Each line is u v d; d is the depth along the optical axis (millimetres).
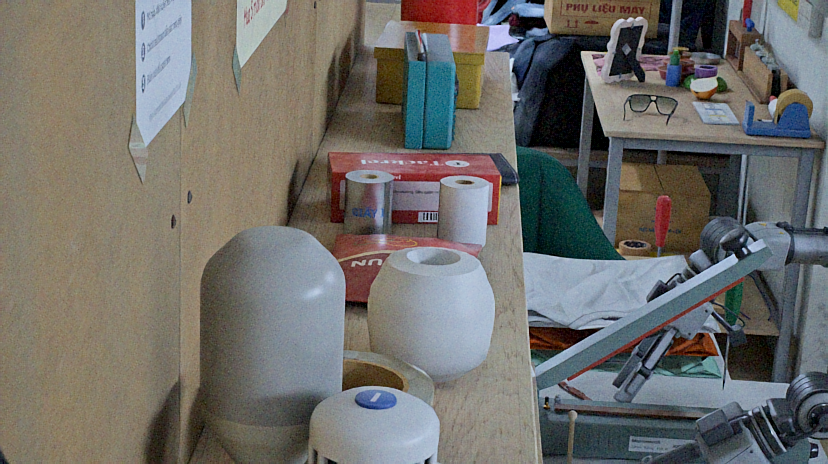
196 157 951
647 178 5236
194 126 938
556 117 5622
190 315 963
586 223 3873
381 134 1821
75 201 659
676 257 2962
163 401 889
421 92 1742
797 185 4355
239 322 838
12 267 571
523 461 1009
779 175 4902
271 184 1334
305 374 850
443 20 2176
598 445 2204
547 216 3932
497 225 1499
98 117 691
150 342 840
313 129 1679
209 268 855
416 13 2183
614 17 5613
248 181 1189
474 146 1787
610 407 2238
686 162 5580
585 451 2208
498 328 1235
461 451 1019
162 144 841
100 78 691
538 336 2670
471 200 1410
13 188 567
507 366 1161
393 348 1110
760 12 5389
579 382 2489
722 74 5132
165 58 834
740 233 2134
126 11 735
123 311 767
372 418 801
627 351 2664
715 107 4611
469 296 1104
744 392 2482
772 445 1892
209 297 848
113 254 737
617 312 2739
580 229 3875
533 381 1857
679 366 2695
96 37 679
